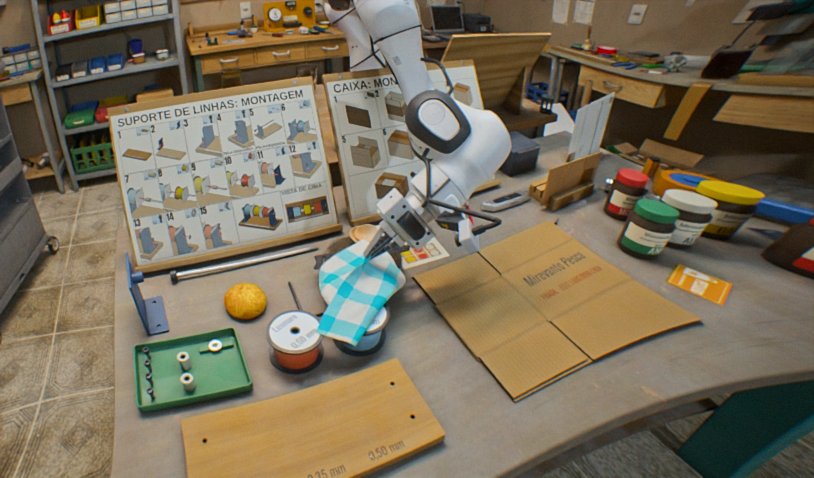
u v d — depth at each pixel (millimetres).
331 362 568
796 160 1787
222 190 817
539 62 3003
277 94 859
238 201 823
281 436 442
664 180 847
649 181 932
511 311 603
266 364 571
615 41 2298
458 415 459
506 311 605
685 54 1985
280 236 838
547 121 1244
